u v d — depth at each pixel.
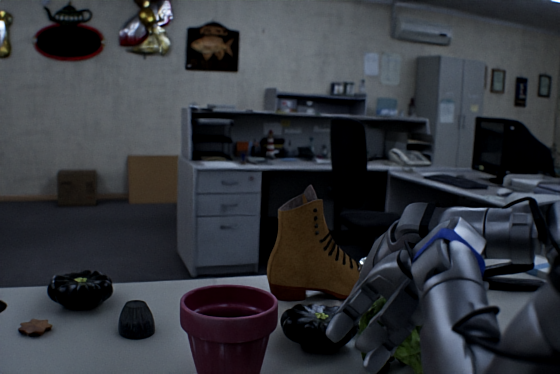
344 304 0.615
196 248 3.415
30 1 5.257
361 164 2.901
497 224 0.562
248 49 6.193
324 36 6.481
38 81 5.456
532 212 0.540
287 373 0.799
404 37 6.714
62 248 3.922
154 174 5.972
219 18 6.004
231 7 6.024
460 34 7.148
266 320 0.713
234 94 6.244
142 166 5.960
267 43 6.256
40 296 1.036
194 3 5.871
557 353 0.269
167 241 4.310
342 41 6.574
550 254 0.518
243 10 6.079
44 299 1.022
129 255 3.861
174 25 5.846
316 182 4.276
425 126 4.249
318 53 6.498
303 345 0.900
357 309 0.609
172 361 0.814
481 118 3.541
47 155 5.642
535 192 2.933
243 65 6.211
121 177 5.978
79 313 0.969
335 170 3.168
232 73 6.186
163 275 3.466
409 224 0.615
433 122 6.695
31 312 0.952
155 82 5.903
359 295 0.610
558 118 7.998
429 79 6.734
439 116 6.640
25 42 5.326
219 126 3.929
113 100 5.781
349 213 3.311
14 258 3.591
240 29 6.113
